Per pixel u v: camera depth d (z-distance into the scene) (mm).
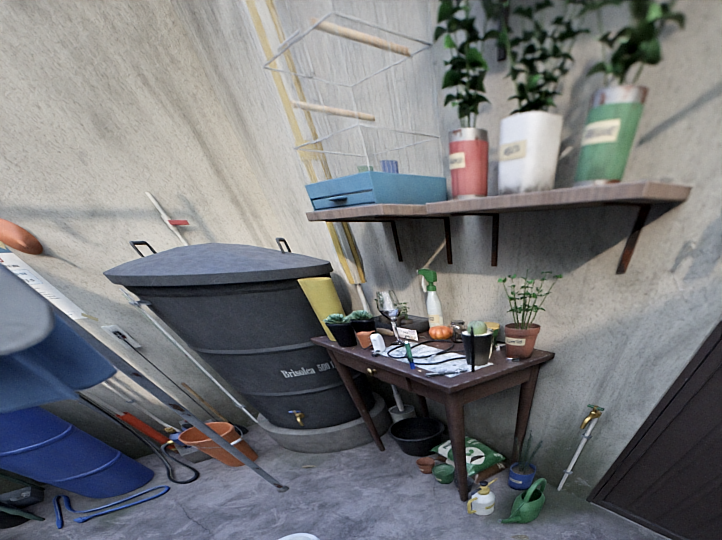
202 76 1076
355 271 1154
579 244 702
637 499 1218
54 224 1102
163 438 1727
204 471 1687
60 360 585
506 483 1559
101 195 1119
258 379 1336
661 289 662
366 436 1832
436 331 1047
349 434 1737
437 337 1065
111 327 1347
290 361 1289
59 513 1430
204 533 1331
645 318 723
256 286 1024
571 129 575
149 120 1073
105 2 899
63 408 1456
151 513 1435
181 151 1157
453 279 1013
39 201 1053
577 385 994
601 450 1137
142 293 1017
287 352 1252
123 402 1579
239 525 1365
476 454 1480
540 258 781
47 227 1097
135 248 1061
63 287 1210
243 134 1172
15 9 837
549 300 847
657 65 464
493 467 1589
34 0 843
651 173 548
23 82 907
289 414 1556
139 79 1011
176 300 1015
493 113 633
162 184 1183
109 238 1196
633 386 868
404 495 1501
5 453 1165
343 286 1483
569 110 559
